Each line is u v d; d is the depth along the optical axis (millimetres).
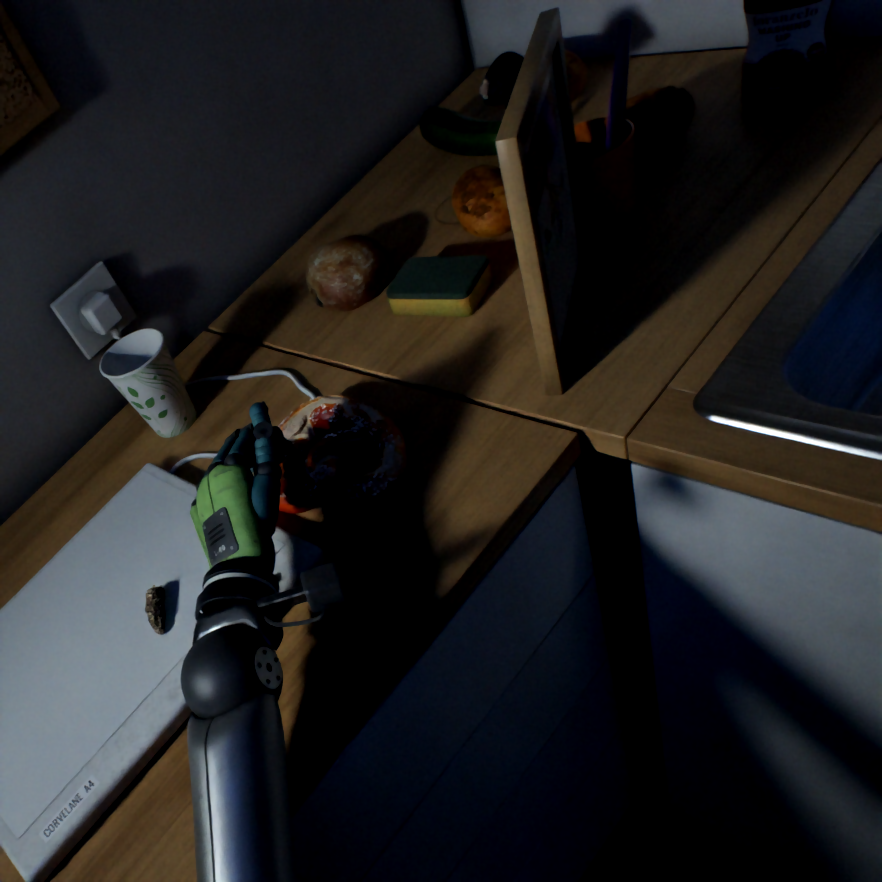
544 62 612
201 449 886
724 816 1083
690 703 914
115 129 892
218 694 543
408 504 709
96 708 682
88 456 971
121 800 637
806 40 790
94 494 916
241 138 1000
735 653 779
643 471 672
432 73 1168
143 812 622
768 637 725
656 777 1147
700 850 1216
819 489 561
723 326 689
